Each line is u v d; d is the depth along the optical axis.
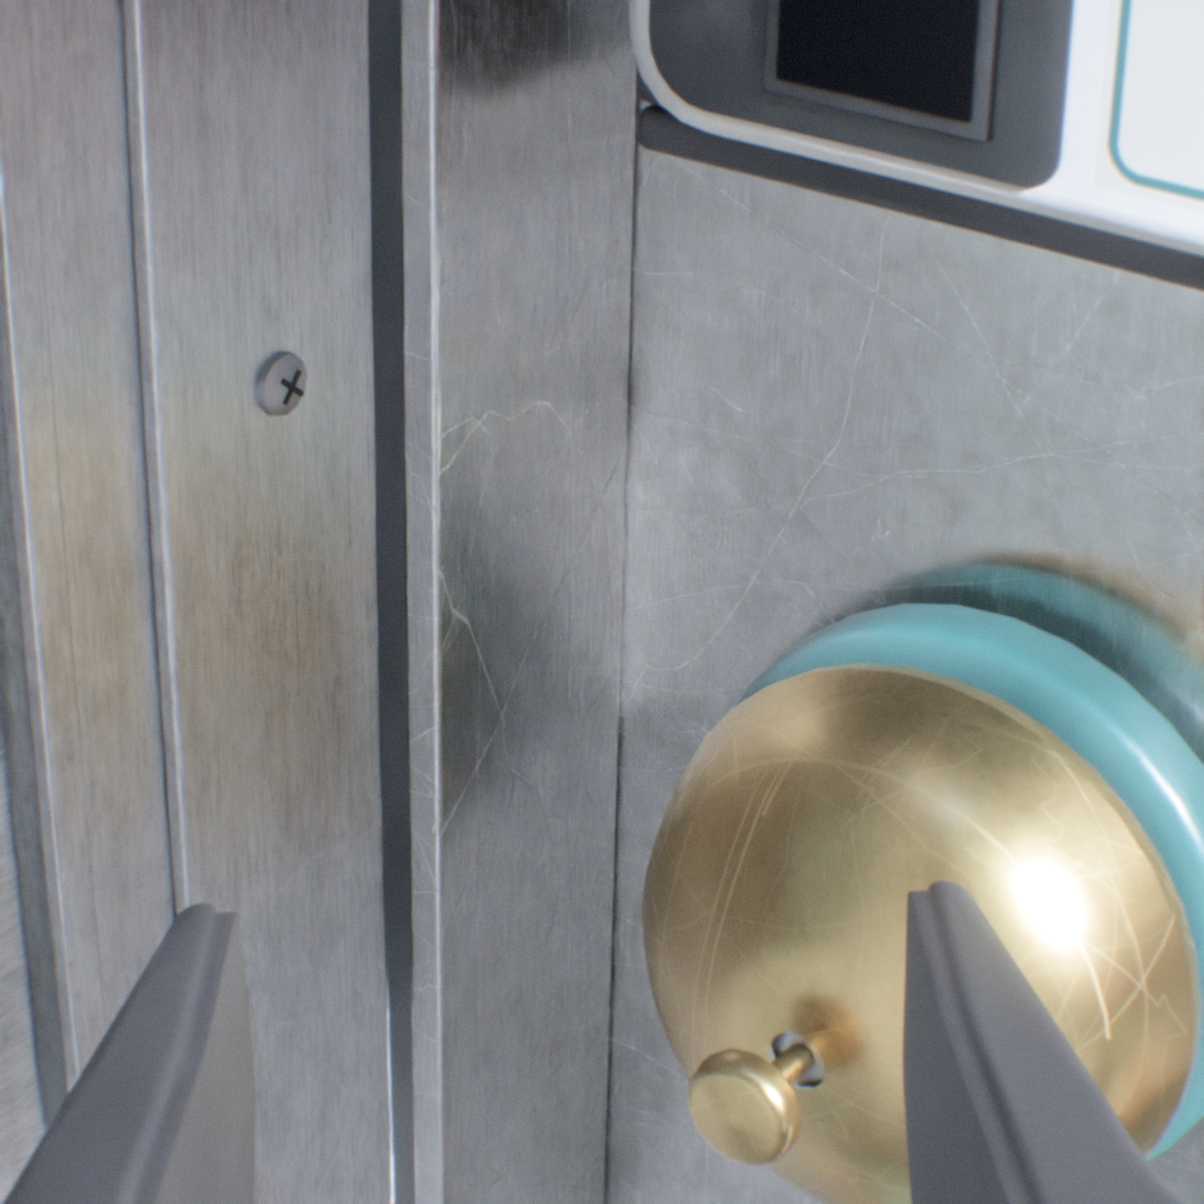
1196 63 0.252
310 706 0.337
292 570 0.326
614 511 0.368
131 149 0.285
